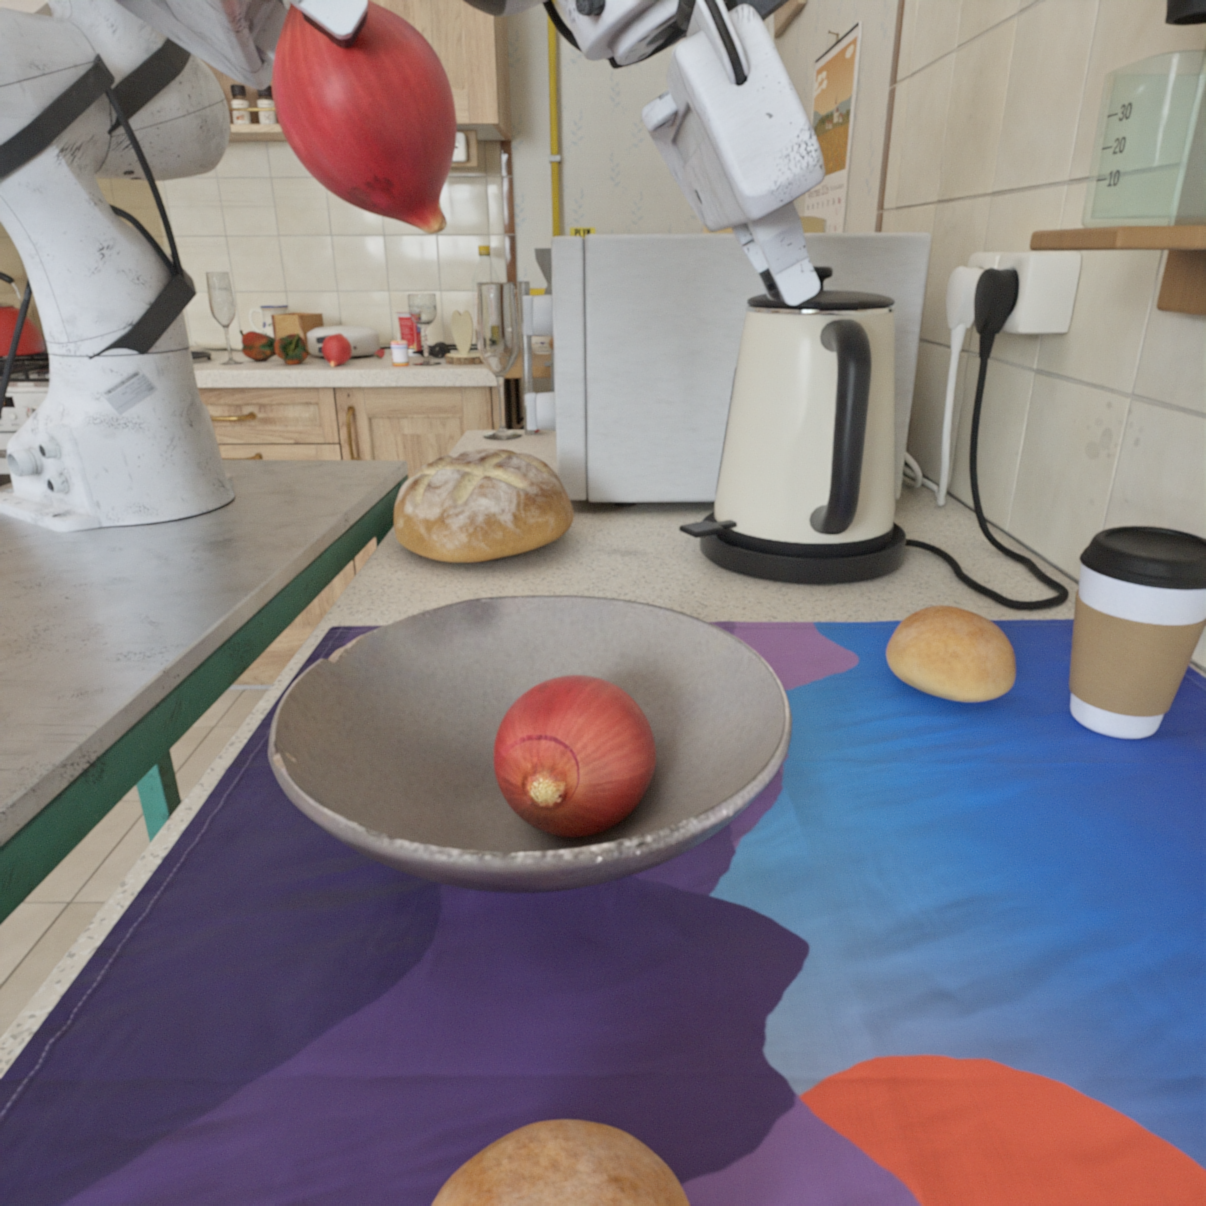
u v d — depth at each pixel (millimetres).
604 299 829
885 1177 255
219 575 635
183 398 768
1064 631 617
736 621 639
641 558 776
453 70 2093
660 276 822
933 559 770
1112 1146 263
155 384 743
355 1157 260
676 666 445
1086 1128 269
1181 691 535
